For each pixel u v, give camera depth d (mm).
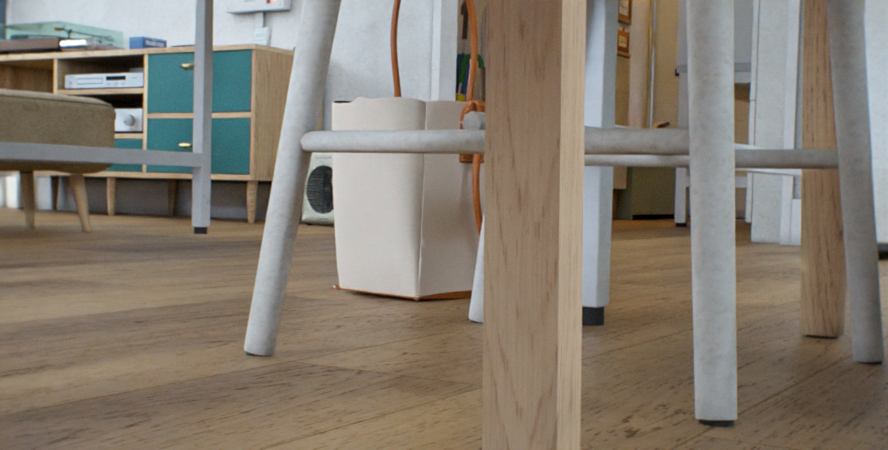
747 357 1093
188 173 4640
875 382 968
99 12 5148
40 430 695
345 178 1544
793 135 3601
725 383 762
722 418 760
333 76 4504
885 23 2858
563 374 496
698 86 779
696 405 772
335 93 4501
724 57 776
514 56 492
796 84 3595
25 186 3308
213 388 849
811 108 1251
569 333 503
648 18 7358
